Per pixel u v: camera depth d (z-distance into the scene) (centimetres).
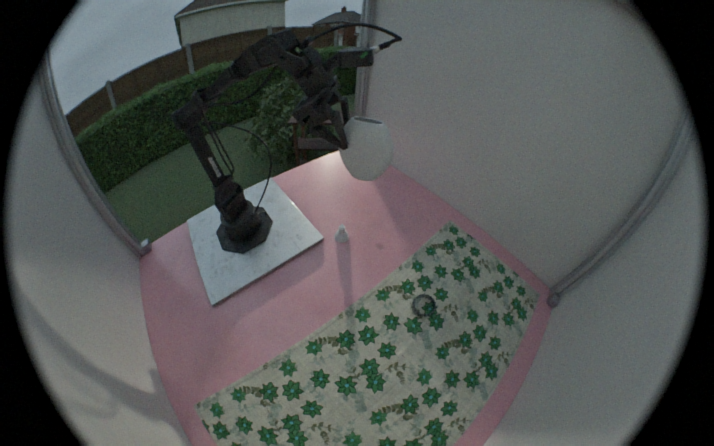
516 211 61.5
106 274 30.5
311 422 33.5
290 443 28.9
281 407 35.1
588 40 16.3
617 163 25.4
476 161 66.5
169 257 58.0
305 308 53.6
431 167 84.0
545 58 30.3
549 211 50.7
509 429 25.0
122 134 180.3
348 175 93.8
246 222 60.6
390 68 72.7
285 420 32.9
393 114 85.1
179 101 235.1
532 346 44.4
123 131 180.3
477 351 45.8
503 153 56.9
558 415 16.2
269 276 58.9
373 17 61.8
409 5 49.1
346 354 46.0
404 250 68.6
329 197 83.3
